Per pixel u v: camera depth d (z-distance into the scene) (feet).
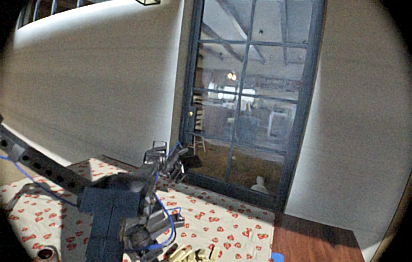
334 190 3.306
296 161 3.832
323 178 3.365
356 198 3.157
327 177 3.334
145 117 4.853
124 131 5.219
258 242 2.671
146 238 1.659
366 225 3.112
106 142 5.589
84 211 0.675
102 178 0.926
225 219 3.129
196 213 3.193
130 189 0.944
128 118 5.097
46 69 6.616
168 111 4.546
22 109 7.980
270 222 3.167
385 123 2.843
